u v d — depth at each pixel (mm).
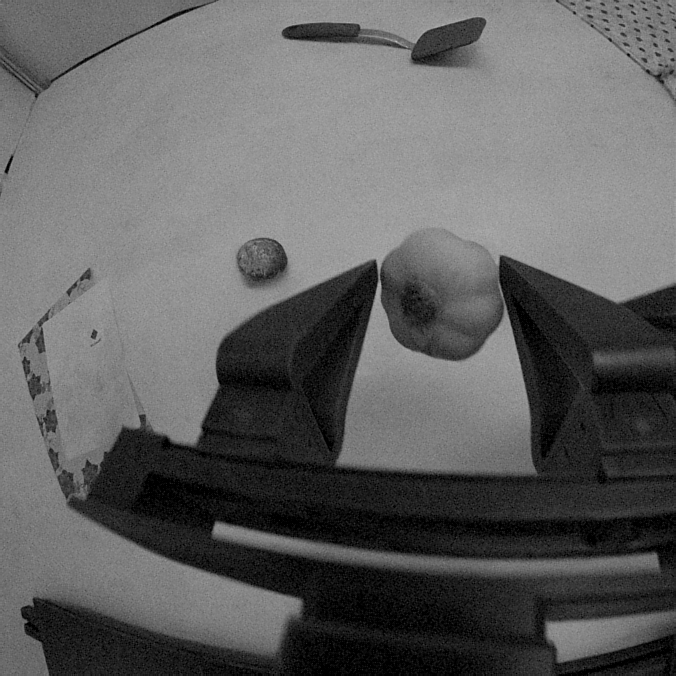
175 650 256
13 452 399
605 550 63
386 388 314
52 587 345
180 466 74
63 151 507
